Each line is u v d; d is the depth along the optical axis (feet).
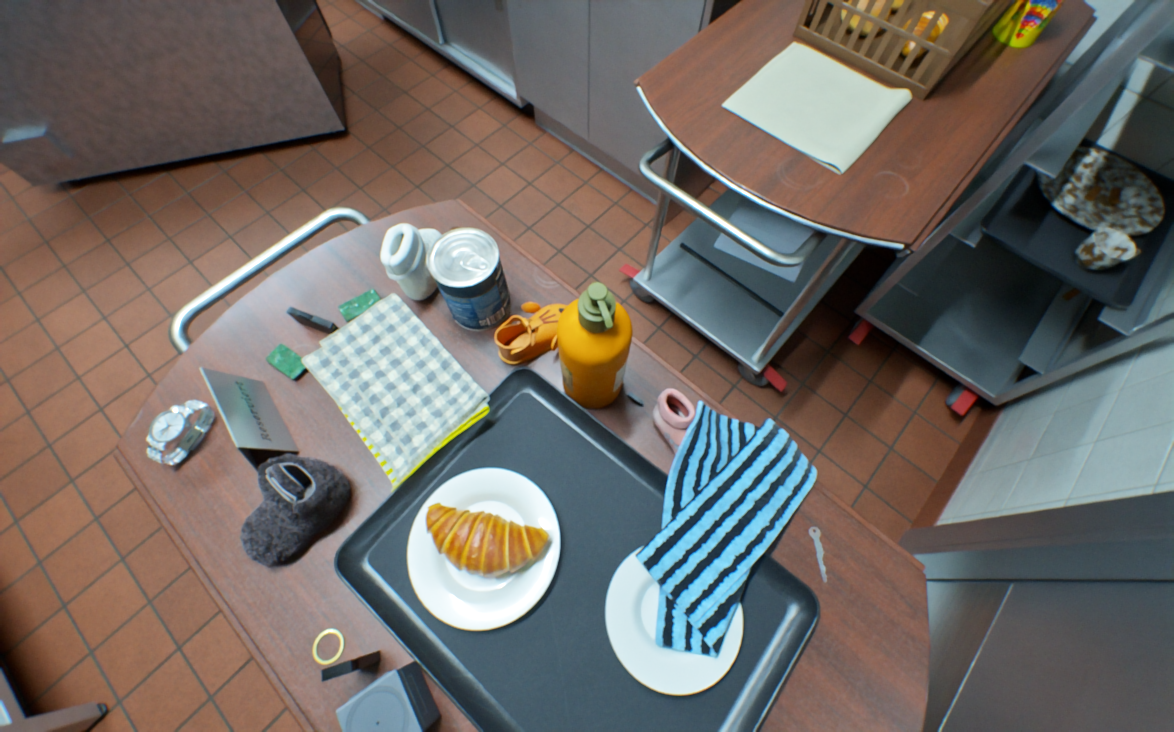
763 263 4.788
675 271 4.742
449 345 2.162
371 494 1.888
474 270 1.897
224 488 1.894
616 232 5.568
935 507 4.101
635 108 4.629
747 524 1.728
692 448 1.825
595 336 1.530
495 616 1.650
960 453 4.411
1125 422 2.940
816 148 2.649
